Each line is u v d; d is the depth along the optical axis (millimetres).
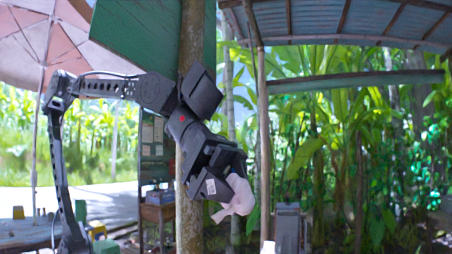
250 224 2586
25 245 832
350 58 4482
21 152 5802
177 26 564
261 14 1766
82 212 1373
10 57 1217
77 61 1789
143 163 2226
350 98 4935
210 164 274
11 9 852
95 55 1699
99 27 299
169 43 523
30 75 1592
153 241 3111
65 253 350
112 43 331
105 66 1824
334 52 2686
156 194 2086
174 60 547
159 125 2566
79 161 9072
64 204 403
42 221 1195
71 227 391
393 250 1845
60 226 1225
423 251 1522
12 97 12668
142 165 2207
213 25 858
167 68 513
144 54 423
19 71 1422
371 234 1914
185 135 312
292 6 1585
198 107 321
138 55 404
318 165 2796
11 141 5670
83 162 9468
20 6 906
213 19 861
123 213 4308
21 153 5832
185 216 468
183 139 313
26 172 5807
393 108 2553
